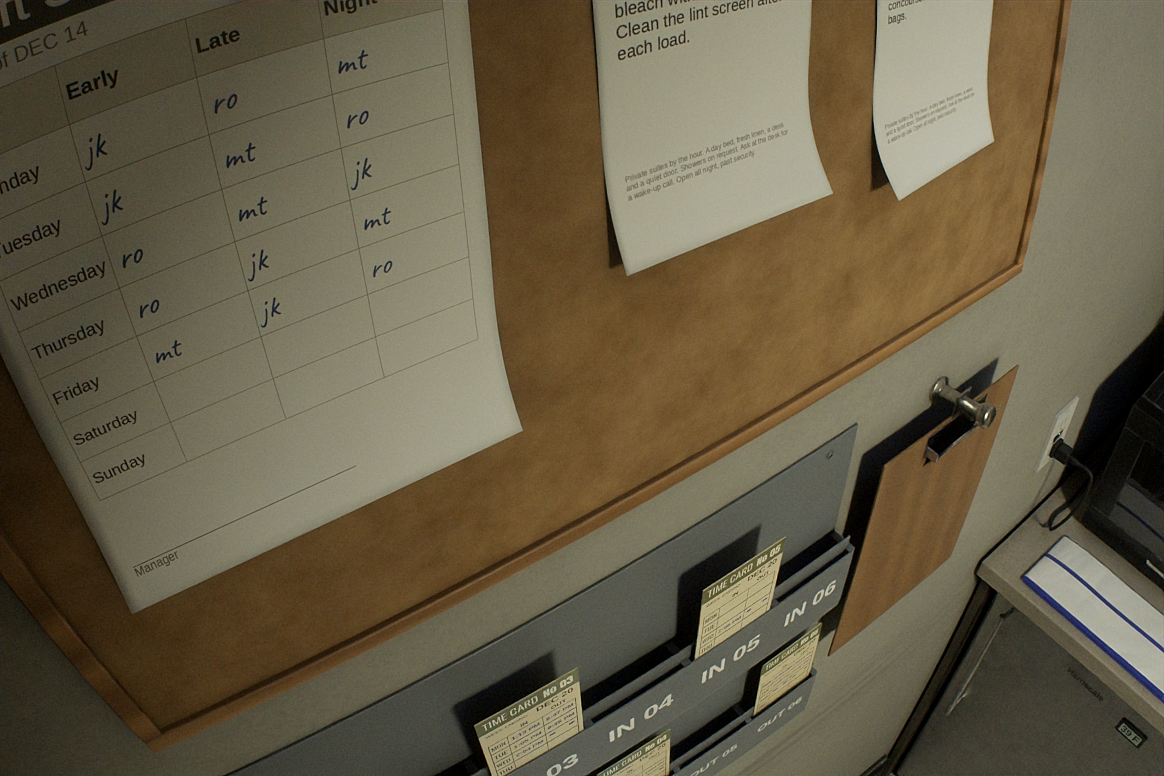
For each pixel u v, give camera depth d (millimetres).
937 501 862
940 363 757
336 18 290
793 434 658
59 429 306
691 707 761
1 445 293
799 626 805
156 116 270
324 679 498
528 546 523
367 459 402
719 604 668
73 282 281
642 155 411
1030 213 689
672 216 433
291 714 499
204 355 332
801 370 597
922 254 615
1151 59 749
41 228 263
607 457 521
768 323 544
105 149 264
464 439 426
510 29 335
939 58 505
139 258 293
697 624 735
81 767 416
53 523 325
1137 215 938
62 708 387
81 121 253
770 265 514
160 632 392
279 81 291
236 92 283
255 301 333
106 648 375
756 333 542
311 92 301
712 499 639
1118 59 694
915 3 462
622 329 469
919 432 810
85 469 323
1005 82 567
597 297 446
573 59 360
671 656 694
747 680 890
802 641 861
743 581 670
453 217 368
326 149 317
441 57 323
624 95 385
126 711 397
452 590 500
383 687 536
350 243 346
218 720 442
